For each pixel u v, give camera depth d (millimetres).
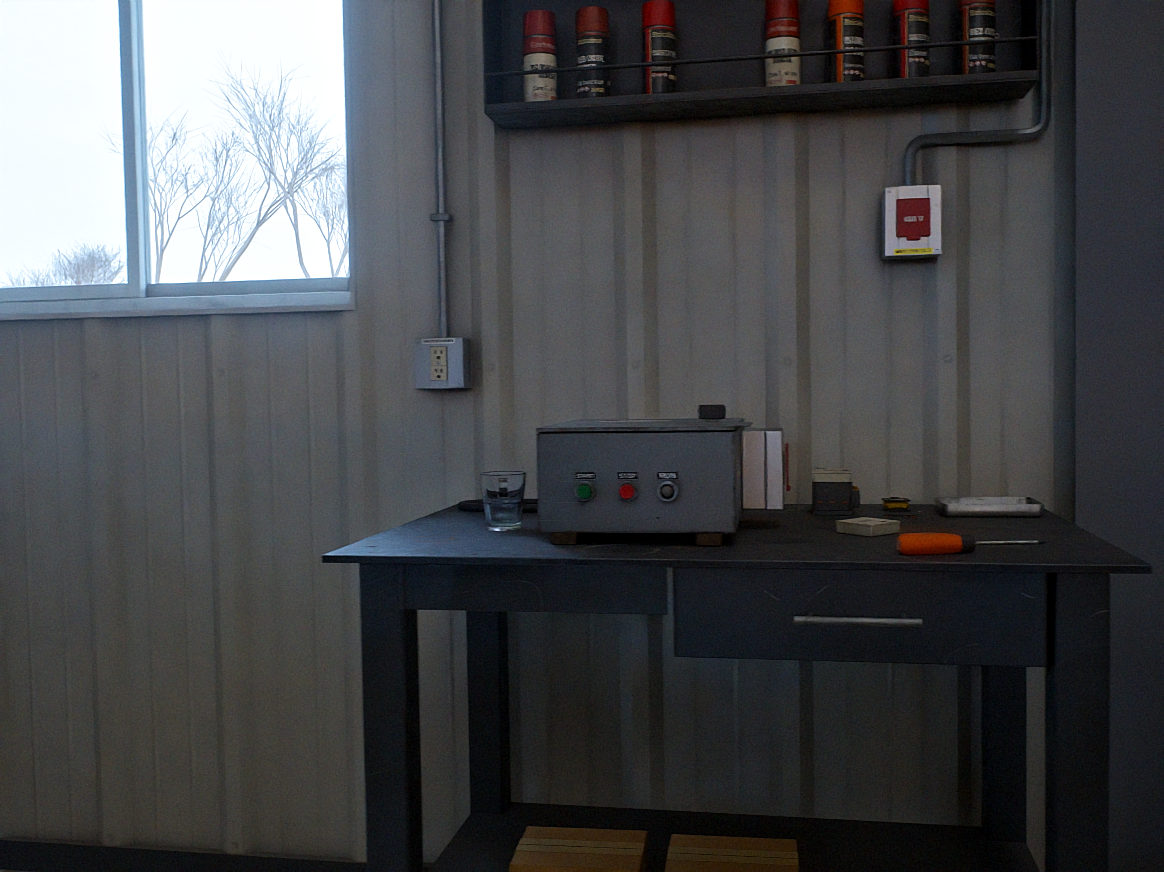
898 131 2207
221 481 2479
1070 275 2162
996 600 1530
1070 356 2169
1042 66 2114
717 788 2331
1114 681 2069
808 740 2285
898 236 2125
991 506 1959
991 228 2184
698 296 2292
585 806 2283
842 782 2284
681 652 1610
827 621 1528
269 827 2517
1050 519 1925
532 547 1702
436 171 2334
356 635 2438
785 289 2241
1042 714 2208
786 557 1568
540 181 2337
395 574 1687
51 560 2585
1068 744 1525
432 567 1676
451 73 2363
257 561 2493
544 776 2397
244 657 2499
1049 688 1561
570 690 2378
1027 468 2192
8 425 2589
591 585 1633
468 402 2389
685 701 2334
